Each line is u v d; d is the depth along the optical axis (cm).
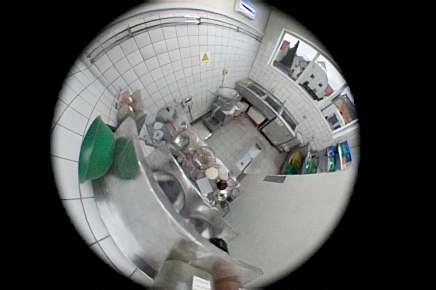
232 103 142.5
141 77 51.4
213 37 45.3
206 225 31.8
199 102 160.1
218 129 213.7
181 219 13.0
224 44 59.9
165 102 106.2
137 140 19.4
